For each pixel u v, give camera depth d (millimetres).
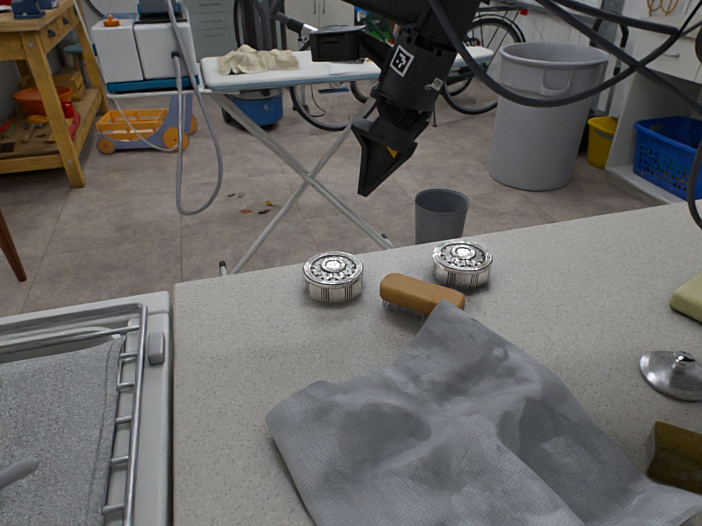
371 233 2132
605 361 511
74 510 370
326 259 615
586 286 617
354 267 611
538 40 4059
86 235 2522
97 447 413
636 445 429
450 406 458
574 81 2533
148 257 2349
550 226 741
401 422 431
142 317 560
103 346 520
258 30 4363
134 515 381
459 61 1776
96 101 3828
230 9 4929
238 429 446
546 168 2803
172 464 447
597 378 492
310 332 552
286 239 2474
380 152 482
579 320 565
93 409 448
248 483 403
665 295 601
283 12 5112
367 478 402
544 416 413
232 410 463
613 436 437
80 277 2219
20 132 3152
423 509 361
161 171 3177
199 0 4818
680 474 406
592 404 466
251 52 1719
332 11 5163
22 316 578
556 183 2871
